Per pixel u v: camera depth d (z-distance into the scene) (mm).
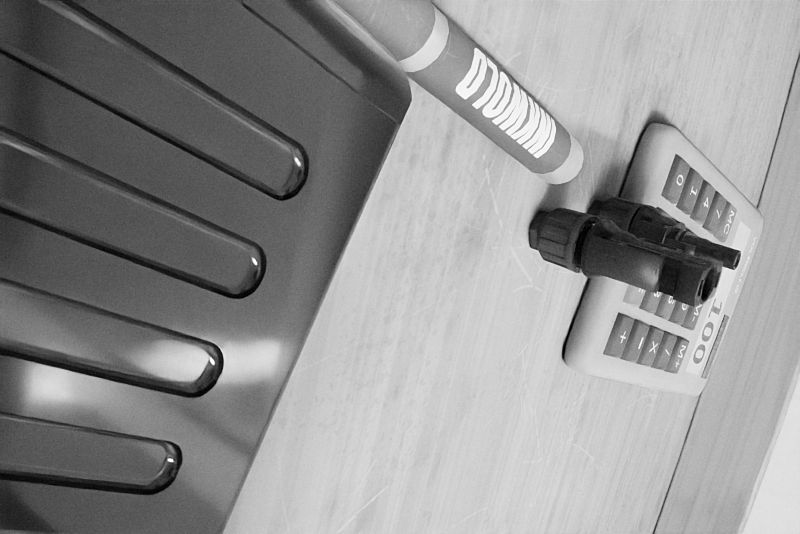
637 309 326
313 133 89
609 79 280
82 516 81
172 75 75
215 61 77
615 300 309
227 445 94
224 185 82
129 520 86
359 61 92
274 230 89
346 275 207
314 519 228
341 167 94
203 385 90
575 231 255
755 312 463
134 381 82
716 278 243
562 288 300
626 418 397
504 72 207
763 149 441
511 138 220
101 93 71
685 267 232
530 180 260
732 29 356
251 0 79
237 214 85
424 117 211
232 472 96
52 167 69
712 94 358
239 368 92
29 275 69
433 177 222
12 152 66
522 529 342
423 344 242
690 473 489
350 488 236
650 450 444
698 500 485
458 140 225
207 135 81
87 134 69
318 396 213
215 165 82
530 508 341
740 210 381
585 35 260
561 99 260
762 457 461
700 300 235
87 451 81
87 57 68
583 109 273
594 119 281
